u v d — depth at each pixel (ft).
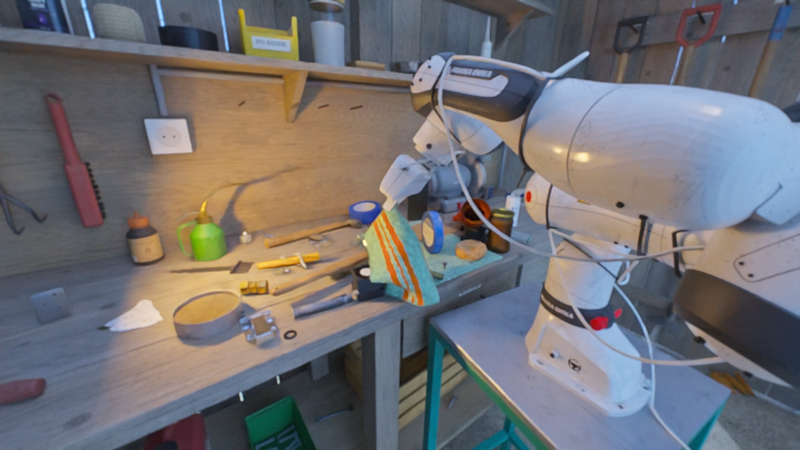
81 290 2.180
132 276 2.377
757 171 0.597
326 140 3.528
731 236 0.729
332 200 3.789
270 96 3.056
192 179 2.862
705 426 1.888
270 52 2.493
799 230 0.622
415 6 3.983
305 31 3.297
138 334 1.780
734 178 0.605
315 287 2.302
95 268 2.476
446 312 2.466
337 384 4.040
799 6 3.805
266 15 3.047
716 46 4.559
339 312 2.026
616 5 5.432
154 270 2.473
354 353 3.664
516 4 3.979
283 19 3.144
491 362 1.982
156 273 2.429
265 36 2.438
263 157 3.177
